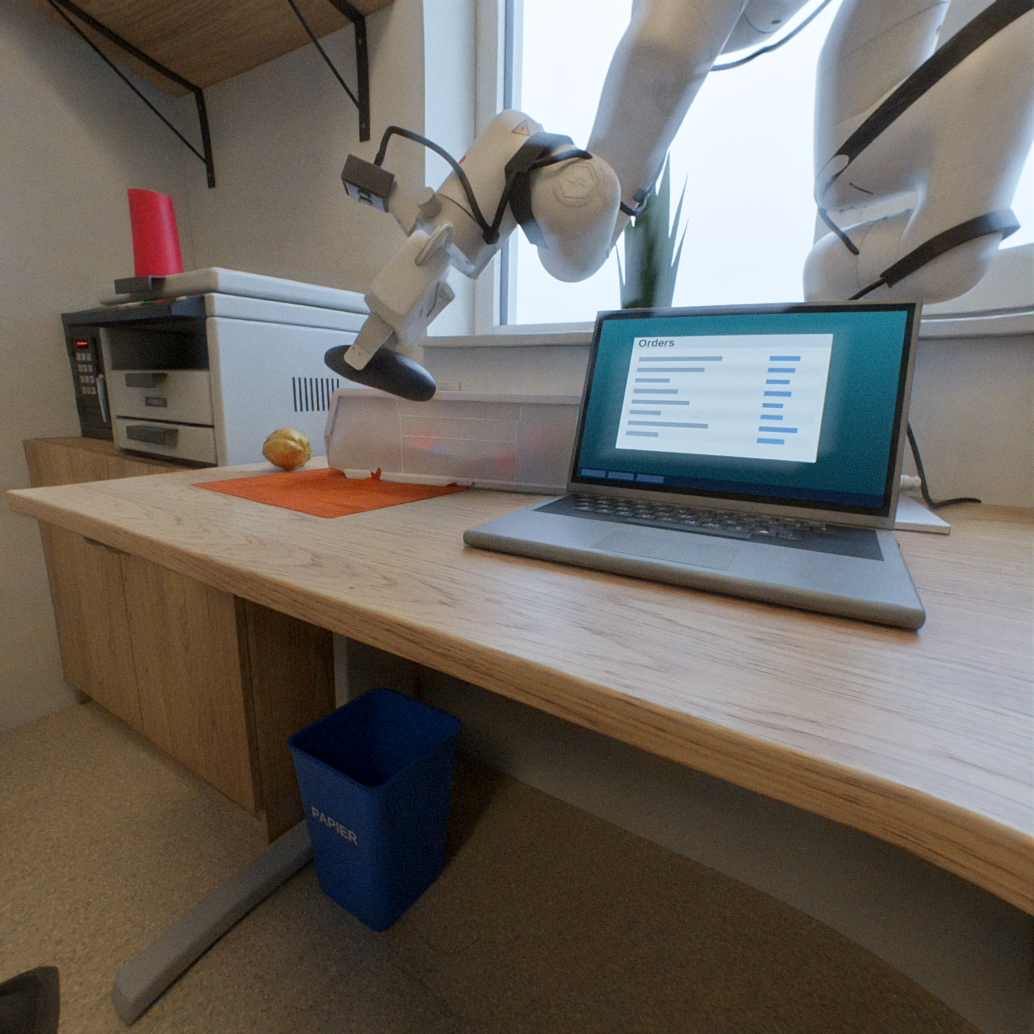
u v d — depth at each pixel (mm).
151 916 948
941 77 508
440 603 358
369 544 484
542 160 460
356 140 1215
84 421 1413
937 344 741
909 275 551
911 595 350
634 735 259
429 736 1023
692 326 624
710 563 403
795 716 246
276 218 1396
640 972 862
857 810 212
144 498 643
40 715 1471
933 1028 864
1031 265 792
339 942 894
